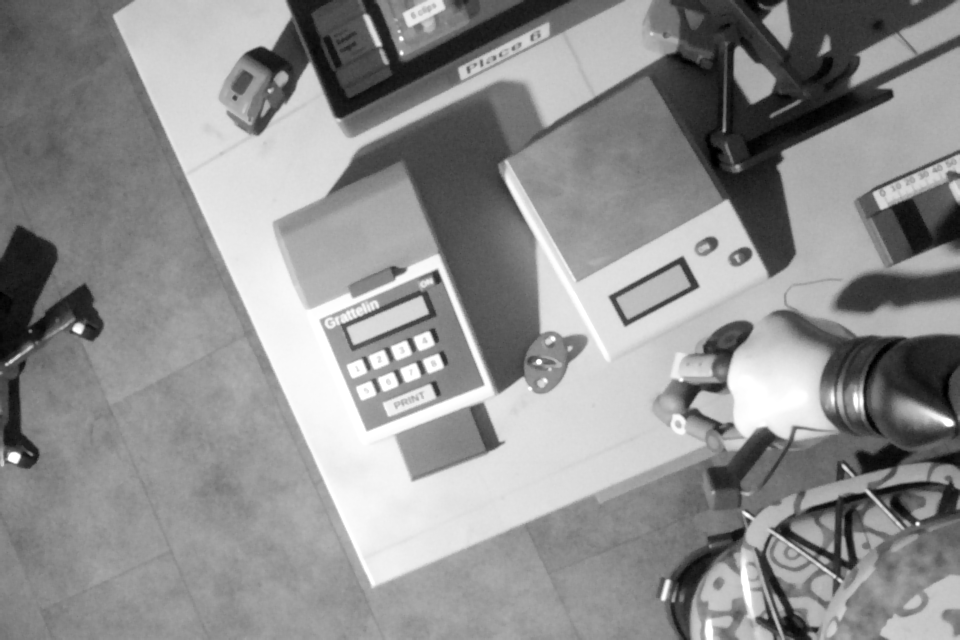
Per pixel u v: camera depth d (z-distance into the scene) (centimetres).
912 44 81.3
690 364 69.4
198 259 195.6
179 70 101.3
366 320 89.4
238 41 99.3
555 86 90.0
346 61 94.6
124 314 200.7
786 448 62.8
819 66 83.4
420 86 89.5
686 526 169.0
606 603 173.1
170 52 101.5
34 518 207.7
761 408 64.3
